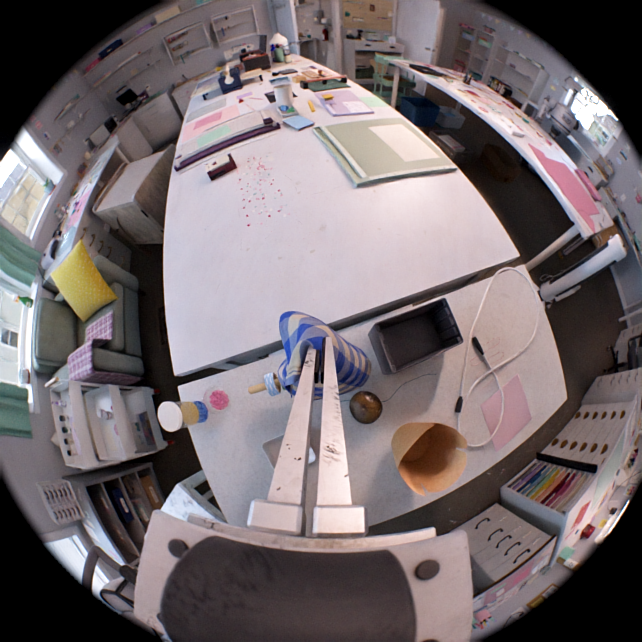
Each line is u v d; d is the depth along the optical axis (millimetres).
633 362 622
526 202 1587
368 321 1246
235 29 1017
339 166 549
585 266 713
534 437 1073
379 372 415
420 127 1891
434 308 402
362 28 1333
